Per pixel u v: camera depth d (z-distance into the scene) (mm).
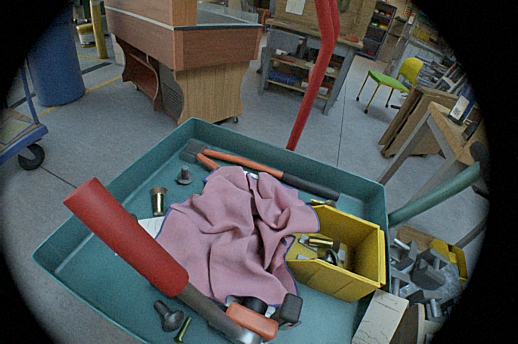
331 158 1938
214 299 264
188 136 518
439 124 703
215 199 357
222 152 519
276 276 311
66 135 1694
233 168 418
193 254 316
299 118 512
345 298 302
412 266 754
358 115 2699
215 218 359
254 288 290
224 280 293
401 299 239
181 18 1122
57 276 273
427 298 583
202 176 454
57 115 1883
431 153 2131
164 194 392
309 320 286
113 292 276
